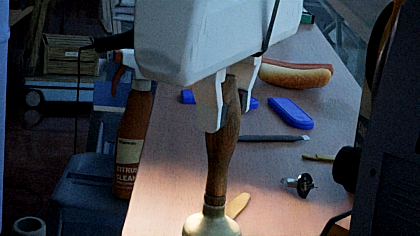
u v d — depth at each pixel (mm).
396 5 415
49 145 4063
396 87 365
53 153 3962
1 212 3057
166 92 1112
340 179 425
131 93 1511
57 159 3891
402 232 370
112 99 2126
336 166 424
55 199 1512
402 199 368
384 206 375
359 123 858
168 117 1002
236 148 921
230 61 508
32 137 4144
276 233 713
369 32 8515
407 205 366
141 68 463
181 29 445
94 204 1519
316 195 812
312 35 1669
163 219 712
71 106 4734
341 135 1020
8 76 5182
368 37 8216
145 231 684
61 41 4789
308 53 1487
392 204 372
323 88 1244
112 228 1497
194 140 930
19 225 914
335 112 1120
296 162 900
